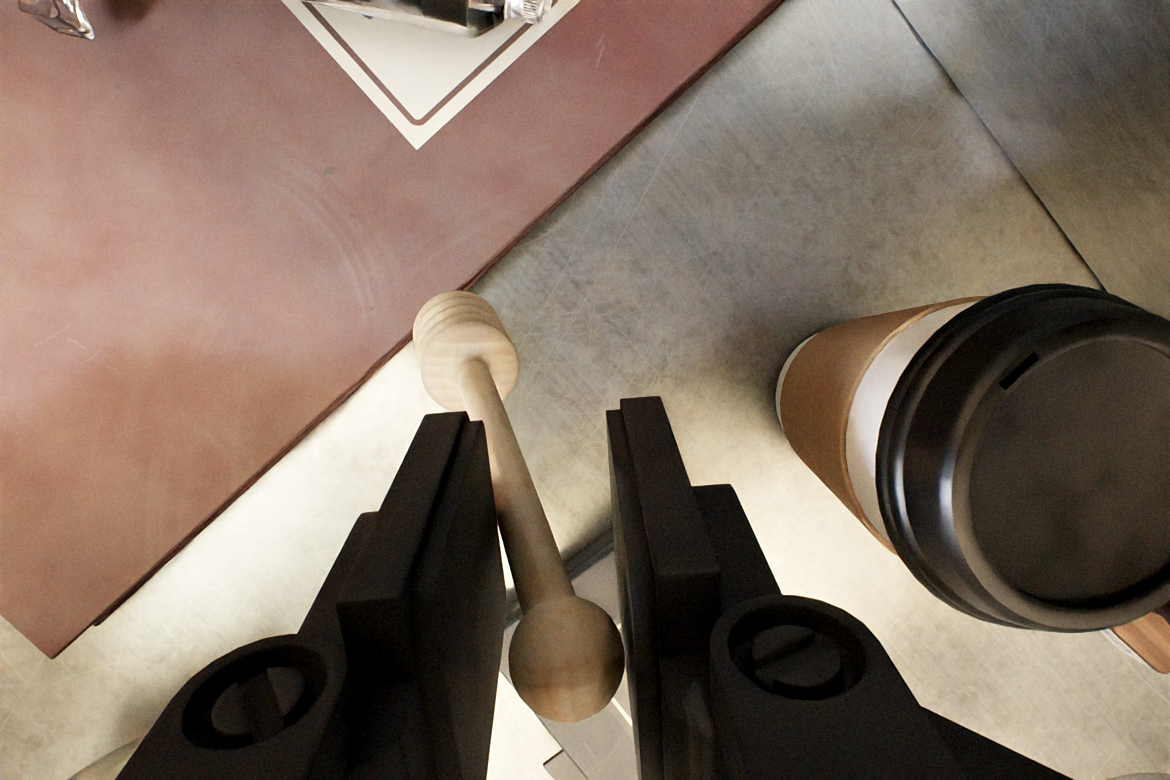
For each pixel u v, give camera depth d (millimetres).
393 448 218
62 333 186
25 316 185
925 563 130
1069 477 122
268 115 184
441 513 68
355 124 186
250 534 217
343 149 187
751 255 220
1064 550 124
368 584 56
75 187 182
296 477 217
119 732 221
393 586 55
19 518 190
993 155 223
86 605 194
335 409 214
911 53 218
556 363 219
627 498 68
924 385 126
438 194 190
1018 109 204
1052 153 206
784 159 218
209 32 181
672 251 218
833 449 157
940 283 226
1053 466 122
